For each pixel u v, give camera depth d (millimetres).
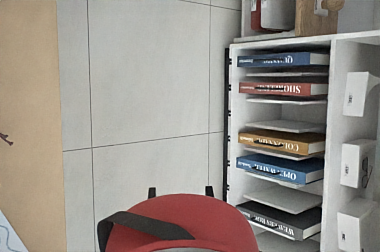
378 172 1570
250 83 1651
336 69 1295
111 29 1372
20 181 455
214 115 1762
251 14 1734
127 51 1425
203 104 1709
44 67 460
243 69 1717
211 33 1696
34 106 457
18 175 453
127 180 1485
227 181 1748
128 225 155
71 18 1272
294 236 1523
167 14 1527
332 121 1314
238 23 1803
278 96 1910
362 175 1514
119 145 1445
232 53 1659
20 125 448
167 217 164
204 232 155
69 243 1352
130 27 1423
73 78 1298
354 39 1277
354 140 1437
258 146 1648
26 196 462
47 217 482
